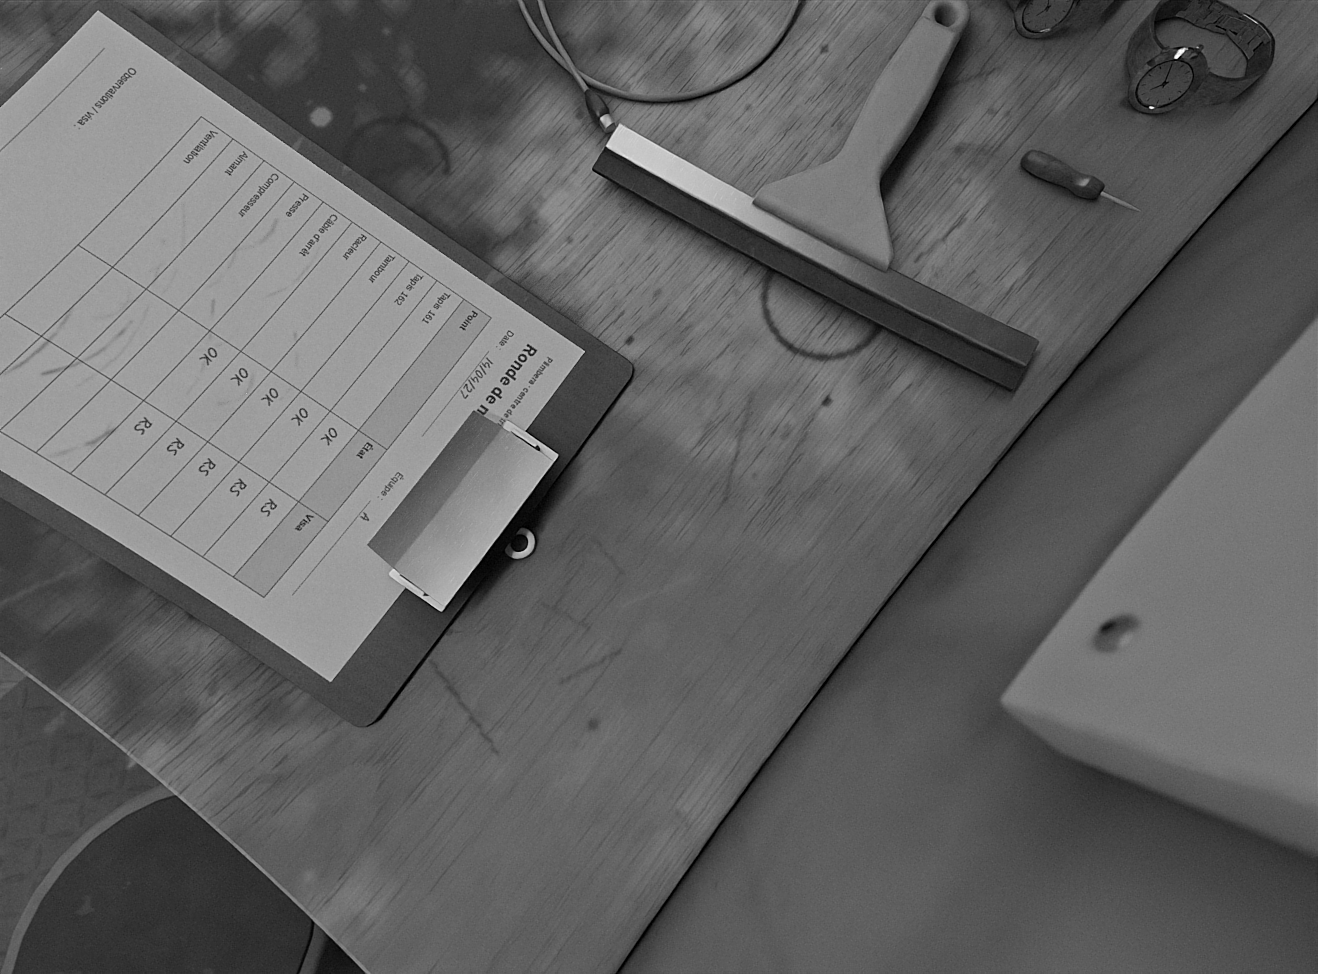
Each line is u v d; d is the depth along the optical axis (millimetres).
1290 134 380
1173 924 116
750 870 263
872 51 385
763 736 327
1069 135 378
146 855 739
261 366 351
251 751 325
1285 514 127
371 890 316
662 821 321
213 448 344
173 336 353
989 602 246
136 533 337
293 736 326
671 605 337
